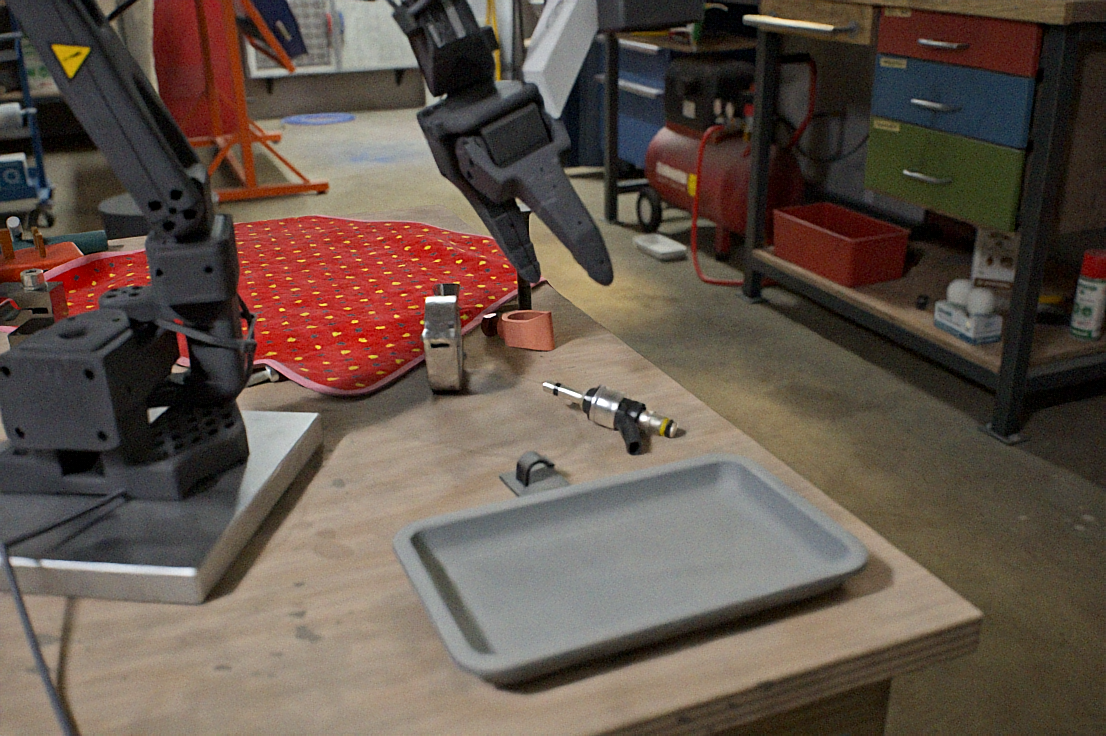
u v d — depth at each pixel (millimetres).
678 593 420
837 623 406
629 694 371
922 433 2339
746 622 408
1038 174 2091
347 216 983
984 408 2450
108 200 2994
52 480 470
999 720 1505
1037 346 2371
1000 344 2385
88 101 434
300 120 6192
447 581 431
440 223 956
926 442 2299
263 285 777
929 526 1985
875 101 2482
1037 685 1571
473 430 565
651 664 386
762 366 2701
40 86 5254
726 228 3486
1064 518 2002
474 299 742
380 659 391
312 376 625
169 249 469
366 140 5600
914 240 3119
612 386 615
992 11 2075
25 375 440
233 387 506
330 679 381
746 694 376
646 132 4219
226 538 442
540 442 550
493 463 530
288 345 673
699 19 487
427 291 759
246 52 5987
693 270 3449
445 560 443
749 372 2667
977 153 2214
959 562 1874
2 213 4300
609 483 472
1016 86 2088
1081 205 2198
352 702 370
